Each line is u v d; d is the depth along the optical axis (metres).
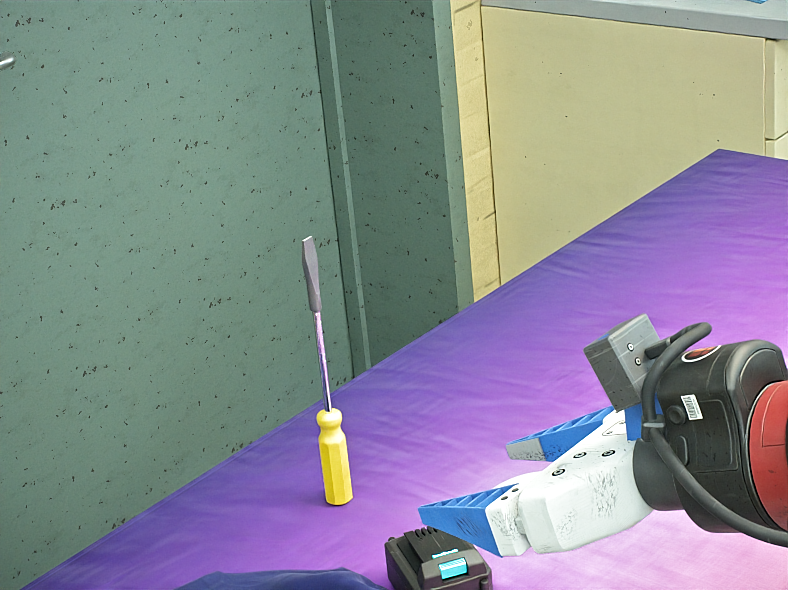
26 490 2.713
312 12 3.016
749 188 2.460
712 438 0.901
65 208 2.659
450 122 2.957
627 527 0.950
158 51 2.748
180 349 2.928
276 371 3.143
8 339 2.621
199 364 2.974
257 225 3.021
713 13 2.657
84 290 2.725
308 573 1.647
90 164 2.682
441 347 2.077
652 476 0.945
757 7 2.654
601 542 1.651
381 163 3.073
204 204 2.903
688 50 2.713
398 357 2.063
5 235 2.575
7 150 2.546
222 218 2.945
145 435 2.903
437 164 2.985
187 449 2.993
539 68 2.921
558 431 1.075
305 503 1.770
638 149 2.852
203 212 2.905
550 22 2.868
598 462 0.948
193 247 2.903
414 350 2.077
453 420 1.905
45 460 2.732
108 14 2.649
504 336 2.089
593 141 2.907
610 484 0.942
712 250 2.269
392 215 3.107
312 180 3.115
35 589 1.669
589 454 0.965
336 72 3.049
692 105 2.749
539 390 1.951
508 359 2.030
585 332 2.078
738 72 2.669
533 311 2.147
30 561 2.751
